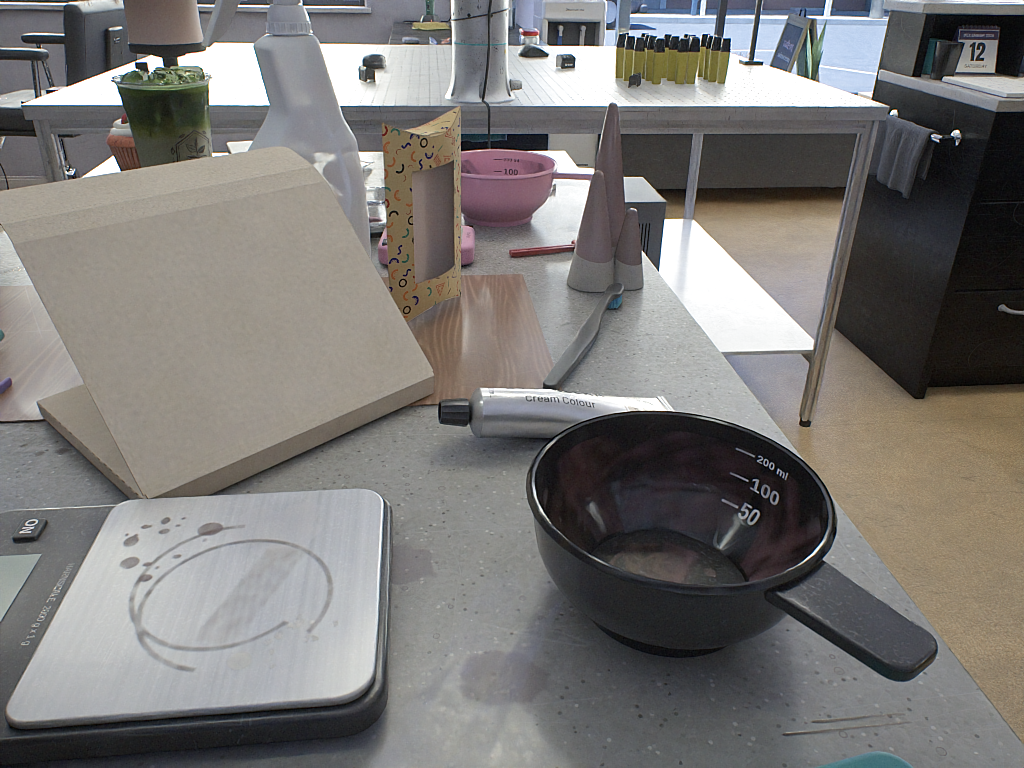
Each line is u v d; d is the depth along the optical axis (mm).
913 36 2369
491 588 377
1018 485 2036
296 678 302
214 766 293
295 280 502
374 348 514
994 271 2254
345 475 456
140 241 457
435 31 3609
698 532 403
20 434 489
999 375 2504
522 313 662
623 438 406
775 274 3367
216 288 471
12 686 302
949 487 2023
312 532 377
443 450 481
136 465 410
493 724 311
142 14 1013
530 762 296
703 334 635
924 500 1972
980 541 1836
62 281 425
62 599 337
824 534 328
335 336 502
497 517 425
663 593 297
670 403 536
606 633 353
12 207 437
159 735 287
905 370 2469
